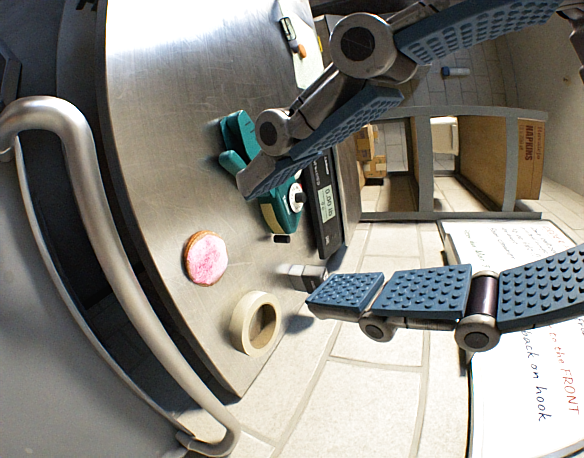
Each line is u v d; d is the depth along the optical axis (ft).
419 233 2.499
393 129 7.386
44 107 0.197
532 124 1.604
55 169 1.727
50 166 1.650
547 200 2.284
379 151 7.958
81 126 0.286
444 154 6.852
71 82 1.283
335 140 0.217
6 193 0.235
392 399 0.849
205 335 0.820
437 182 4.377
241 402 0.985
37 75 1.098
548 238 1.438
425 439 0.563
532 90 3.065
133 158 0.566
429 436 0.569
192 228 0.800
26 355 0.214
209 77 0.820
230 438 0.632
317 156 0.283
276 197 1.120
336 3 4.314
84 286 2.107
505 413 0.437
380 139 7.755
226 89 0.926
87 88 1.495
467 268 0.195
